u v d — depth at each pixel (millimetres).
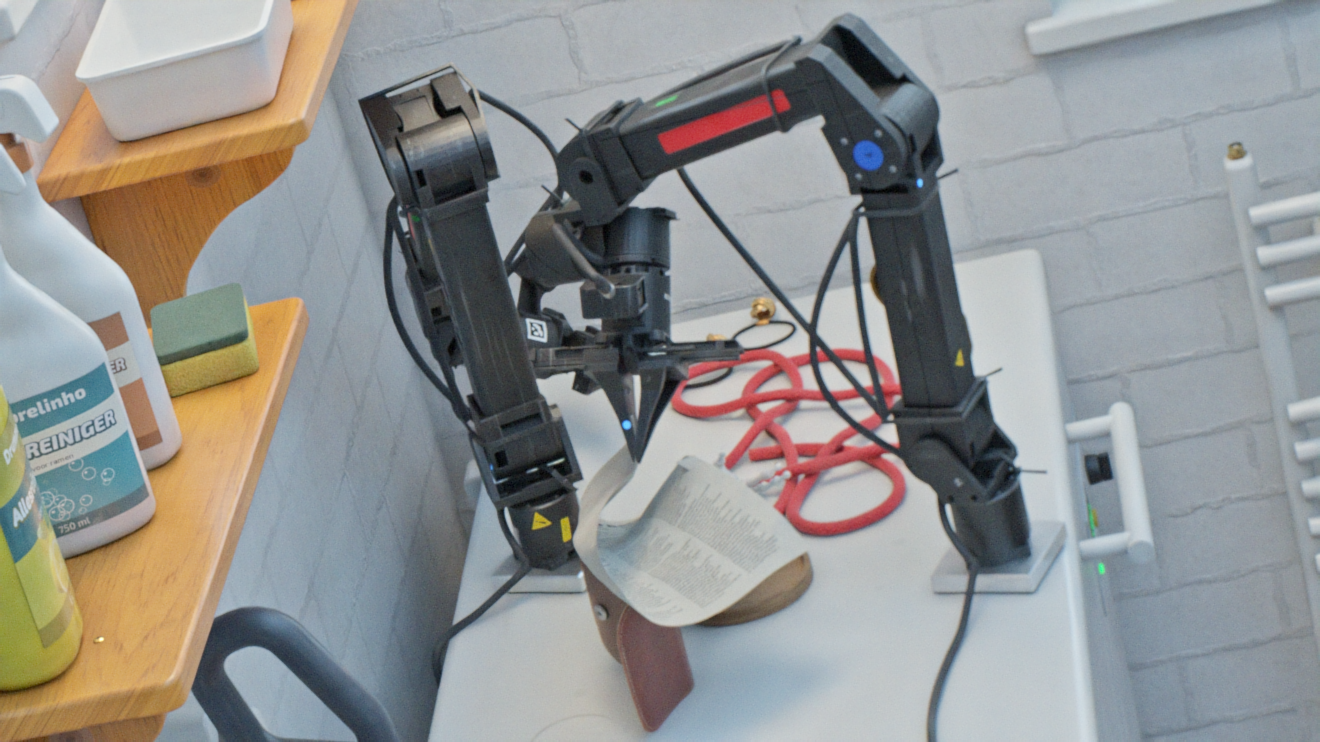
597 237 2937
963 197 3509
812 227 3551
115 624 2144
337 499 3263
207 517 2242
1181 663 3672
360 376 3448
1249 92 3409
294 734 2963
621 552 2892
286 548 3058
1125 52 3417
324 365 3319
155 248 2701
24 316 2201
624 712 2887
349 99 3585
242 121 2574
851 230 2790
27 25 2660
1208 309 3509
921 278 2788
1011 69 3446
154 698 2059
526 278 3315
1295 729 3679
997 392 3191
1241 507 3589
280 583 3017
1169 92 3425
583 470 3314
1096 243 3503
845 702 2790
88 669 2101
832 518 3075
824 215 3544
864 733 2739
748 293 3593
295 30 2730
